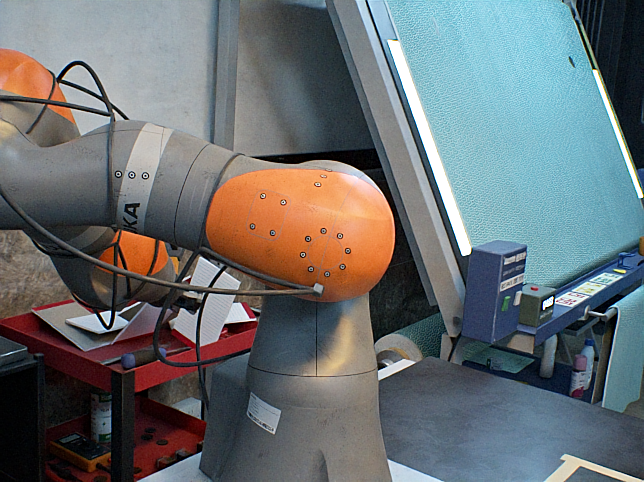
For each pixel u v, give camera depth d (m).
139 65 1.936
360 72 1.819
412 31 1.958
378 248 0.869
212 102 2.166
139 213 0.903
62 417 1.915
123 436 1.455
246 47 2.236
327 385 0.936
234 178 0.878
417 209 1.782
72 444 1.794
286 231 0.849
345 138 2.723
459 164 1.935
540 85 2.563
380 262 0.878
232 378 1.045
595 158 2.773
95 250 1.123
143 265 1.247
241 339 1.693
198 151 0.906
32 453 1.578
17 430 1.598
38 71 0.942
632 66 4.273
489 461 1.196
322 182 0.878
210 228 0.883
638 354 2.346
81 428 1.909
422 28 2.009
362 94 1.873
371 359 0.993
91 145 0.896
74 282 1.188
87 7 1.784
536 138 2.390
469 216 1.893
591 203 2.597
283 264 0.859
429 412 1.360
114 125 0.922
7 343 1.541
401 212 1.856
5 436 1.629
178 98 2.061
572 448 1.257
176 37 2.017
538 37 2.686
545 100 2.556
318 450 0.941
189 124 2.111
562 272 2.230
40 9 1.689
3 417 1.623
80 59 1.795
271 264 0.865
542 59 2.656
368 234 0.858
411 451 1.212
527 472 1.169
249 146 2.324
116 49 1.871
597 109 2.969
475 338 1.681
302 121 2.509
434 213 1.778
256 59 2.279
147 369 1.480
